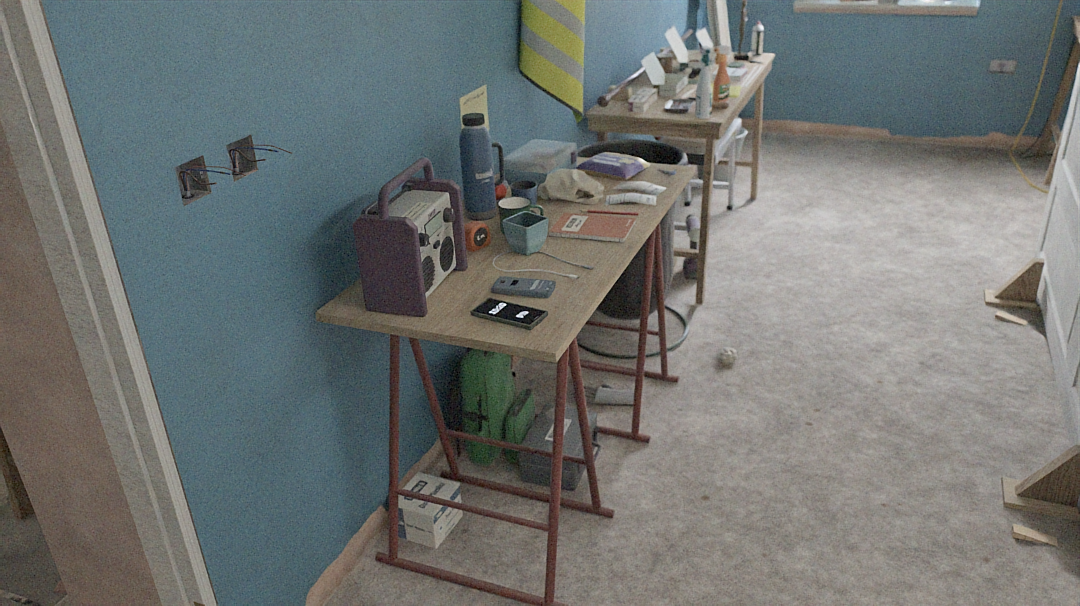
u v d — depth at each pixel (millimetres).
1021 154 5189
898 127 5495
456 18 2489
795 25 5459
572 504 2543
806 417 2915
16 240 1578
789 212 4543
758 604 2206
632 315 3323
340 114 2036
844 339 3361
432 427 2701
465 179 2426
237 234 1767
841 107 5571
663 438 2845
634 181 2708
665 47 4657
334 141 2029
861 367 3177
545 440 2653
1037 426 2818
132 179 1504
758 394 3049
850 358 3236
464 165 2406
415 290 1928
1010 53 5083
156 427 1634
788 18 5456
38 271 1594
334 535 2261
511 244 2239
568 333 1867
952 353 3237
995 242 4101
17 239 1576
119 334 1531
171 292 1622
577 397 2208
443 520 2443
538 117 3154
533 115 3108
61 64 1347
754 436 2834
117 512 1858
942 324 3433
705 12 5430
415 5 2276
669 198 2564
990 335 3342
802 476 2644
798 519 2477
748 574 2298
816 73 5537
